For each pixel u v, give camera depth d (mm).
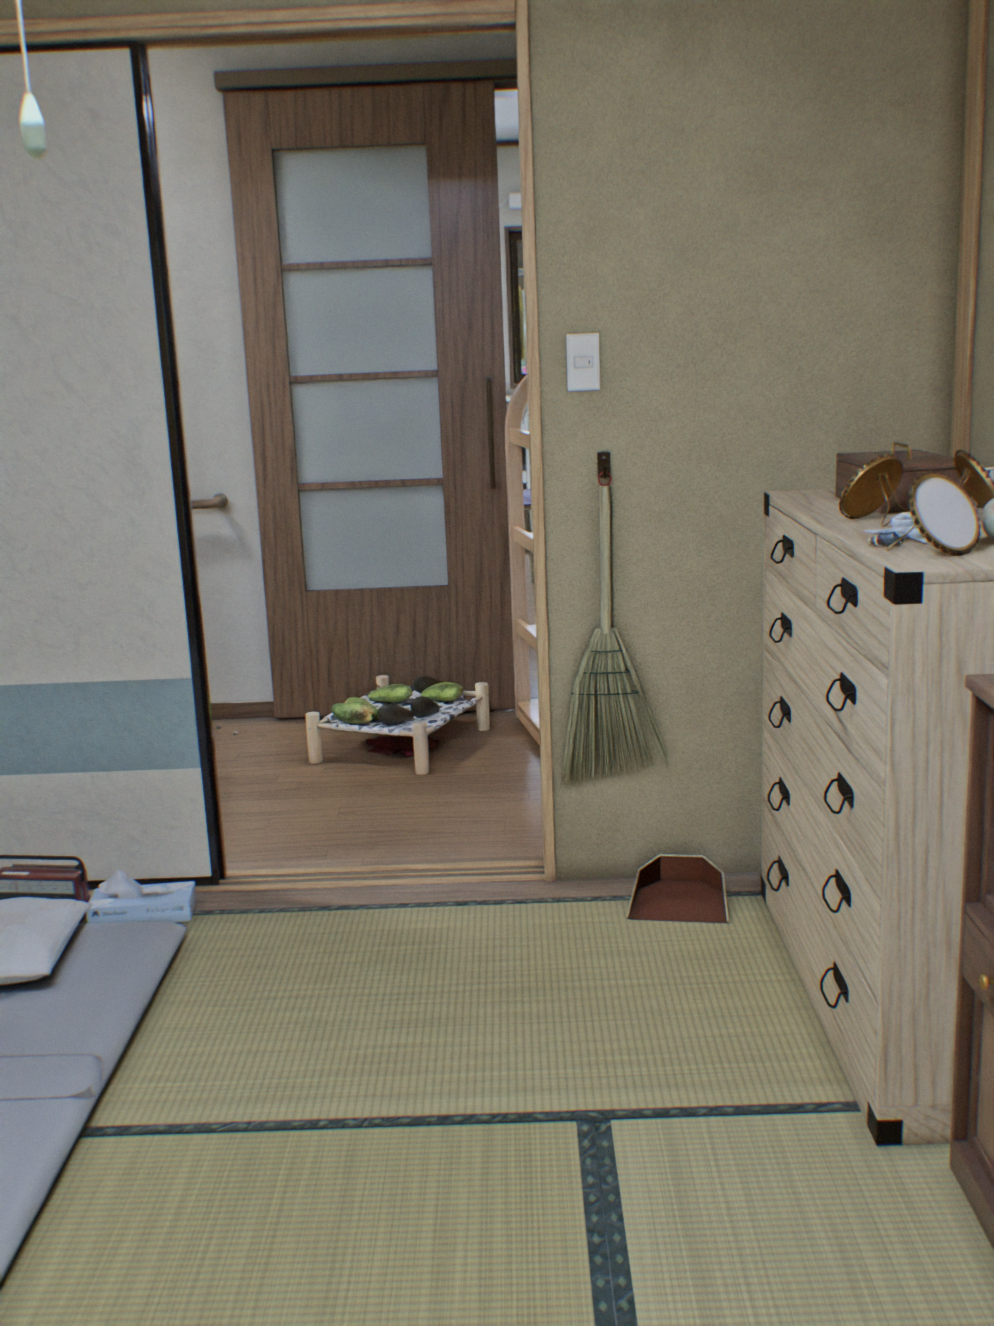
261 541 4375
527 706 4370
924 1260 1812
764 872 2945
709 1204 1946
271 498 4341
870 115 2712
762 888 2969
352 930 2896
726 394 2848
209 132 4114
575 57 2687
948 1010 2008
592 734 3003
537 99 2707
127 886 2997
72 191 2787
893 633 1868
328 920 2950
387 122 4062
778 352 2826
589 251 2778
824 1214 1914
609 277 2790
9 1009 2473
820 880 2386
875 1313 1720
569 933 2839
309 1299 1786
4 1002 2498
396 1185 2019
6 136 2761
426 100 4046
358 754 4120
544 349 2827
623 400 2852
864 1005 2106
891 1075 2035
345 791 3788
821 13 2666
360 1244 1891
